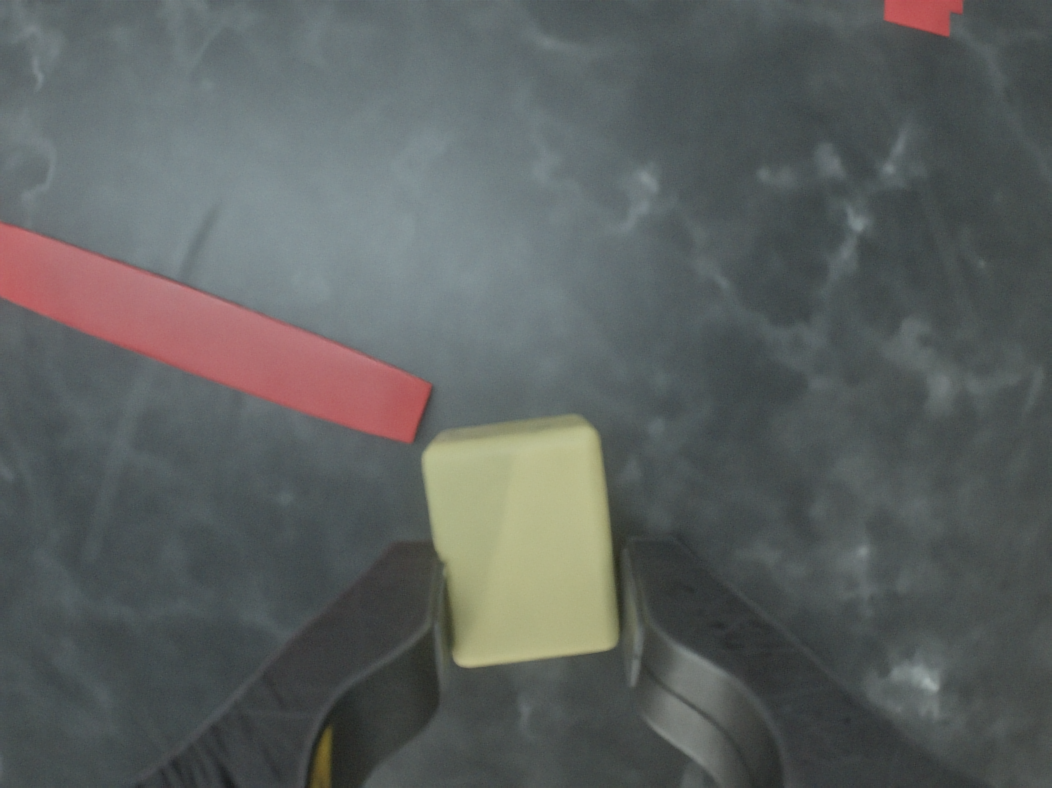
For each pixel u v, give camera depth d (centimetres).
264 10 13.3
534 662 14.2
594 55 13.4
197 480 13.9
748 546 14.0
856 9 13.4
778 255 13.7
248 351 13.3
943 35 13.4
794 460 13.9
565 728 14.3
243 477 13.9
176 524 14.0
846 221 13.7
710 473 13.9
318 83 13.4
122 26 13.3
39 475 13.9
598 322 13.8
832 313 13.8
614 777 14.3
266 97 13.5
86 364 13.8
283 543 14.0
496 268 13.7
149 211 13.6
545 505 11.7
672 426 13.9
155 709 14.2
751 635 10.0
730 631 10.1
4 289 13.0
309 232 13.6
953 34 13.4
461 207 13.6
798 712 8.6
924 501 14.0
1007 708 14.3
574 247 13.7
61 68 13.4
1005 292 13.8
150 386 13.8
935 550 14.1
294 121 13.5
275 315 13.7
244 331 13.2
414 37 13.4
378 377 13.4
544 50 13.4
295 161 13.5
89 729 14.2
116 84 13.4
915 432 13.9
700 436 13.9
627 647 11.5
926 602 14.2
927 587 14.1
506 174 13.6
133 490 13.9
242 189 13.6
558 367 13.8
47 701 14.2
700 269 13.7
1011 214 13.7
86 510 13.9
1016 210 13.7
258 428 13.9
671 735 10.7
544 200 13.6
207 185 13.6
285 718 8.6
